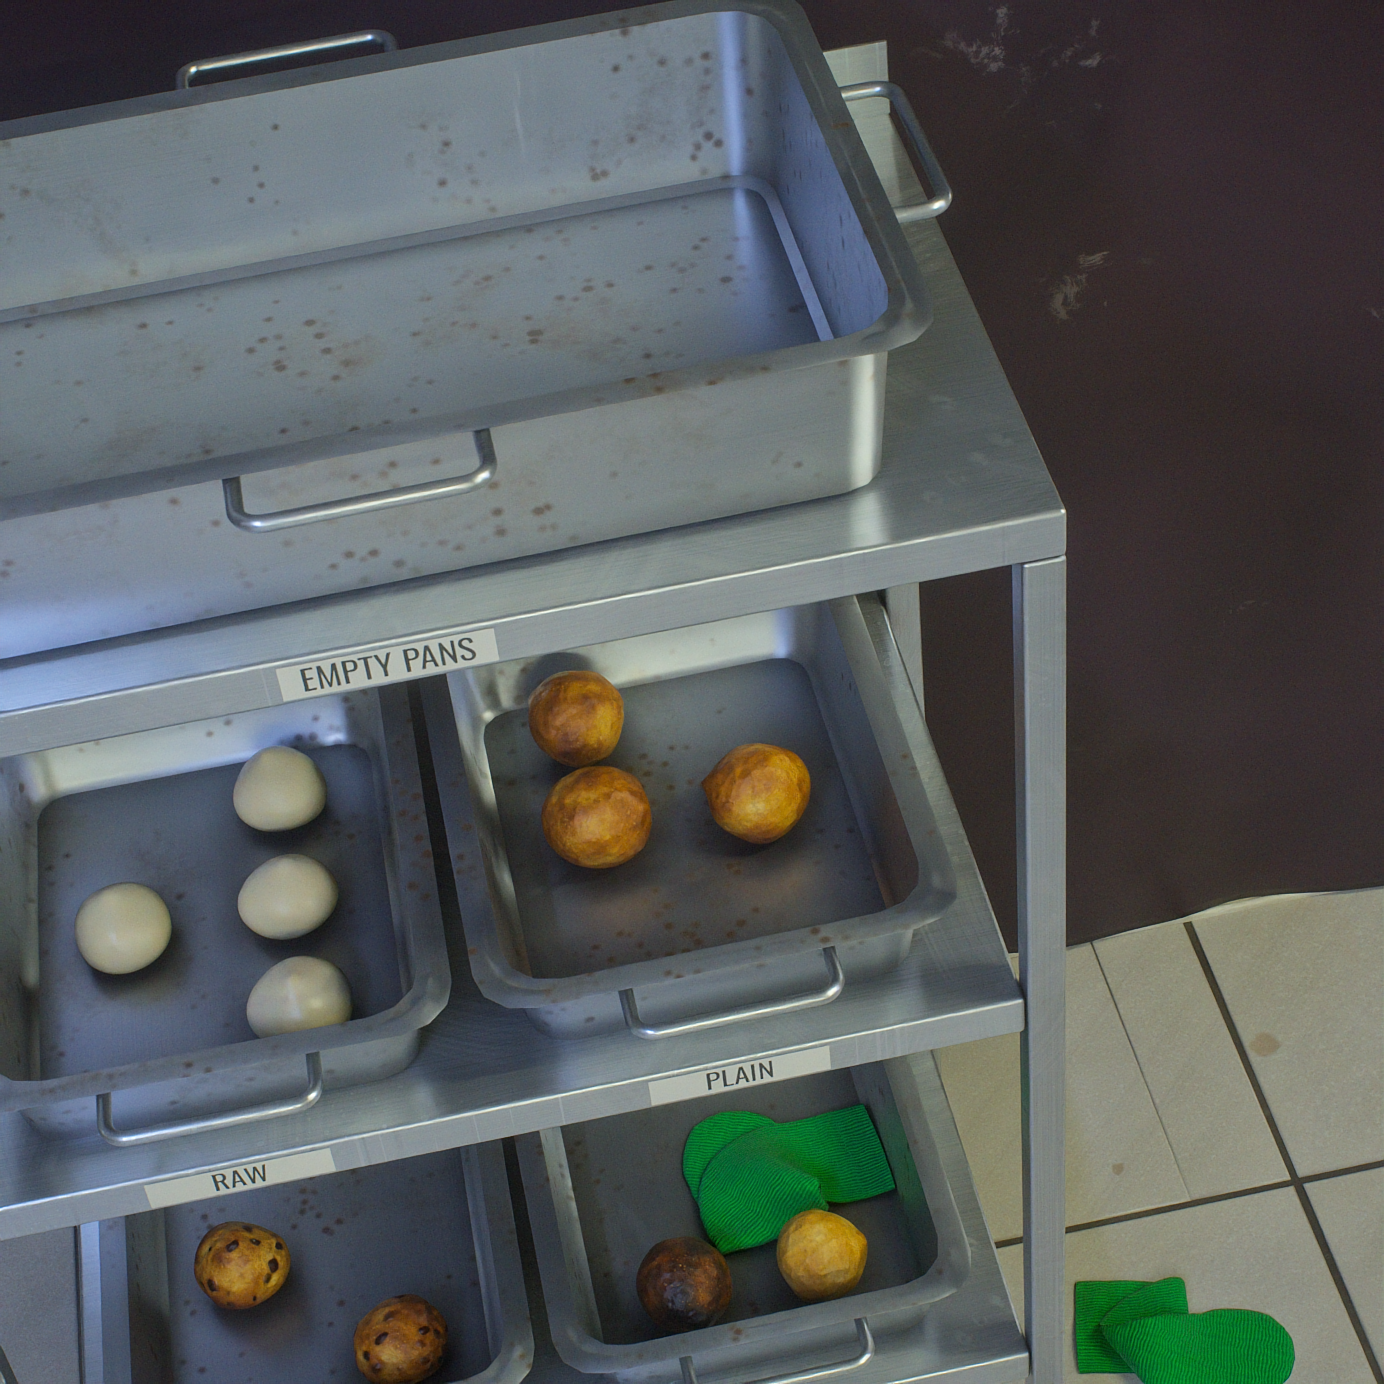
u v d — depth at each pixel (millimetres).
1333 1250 2068
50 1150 1539
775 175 1512
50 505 1225
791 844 1653
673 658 1761
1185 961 2275
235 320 1481
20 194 1461
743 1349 1785
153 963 1628
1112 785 2170
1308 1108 2161
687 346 1432
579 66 1478
